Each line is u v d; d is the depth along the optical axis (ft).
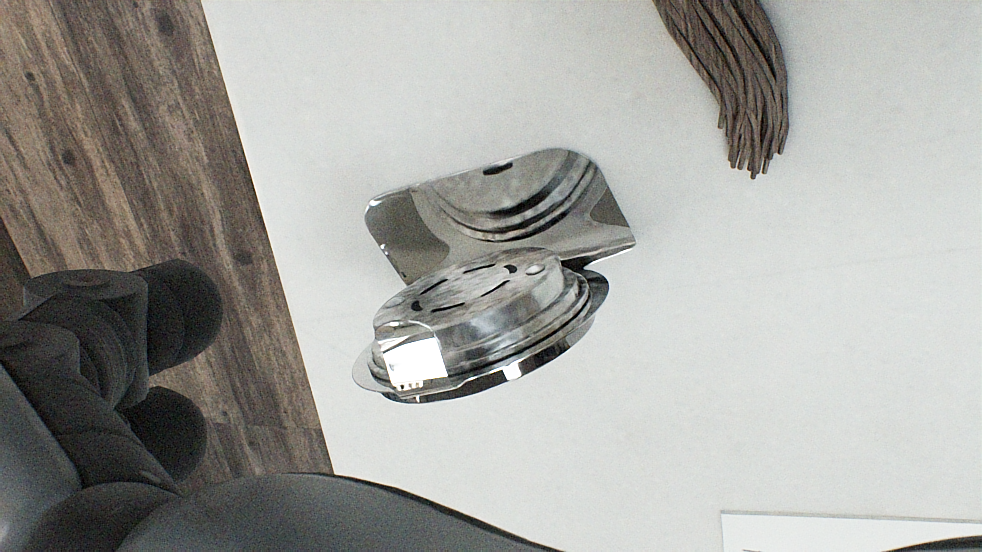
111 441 0.392
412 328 0.835
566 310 0.898
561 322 0.888
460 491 1.303
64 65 5.009
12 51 4.999
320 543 0.303
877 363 1.074
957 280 0.995
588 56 0.890
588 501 1.282
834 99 0.888
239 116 0.978
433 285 0.979
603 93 0.911
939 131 0.897
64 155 5.363
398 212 1.023
